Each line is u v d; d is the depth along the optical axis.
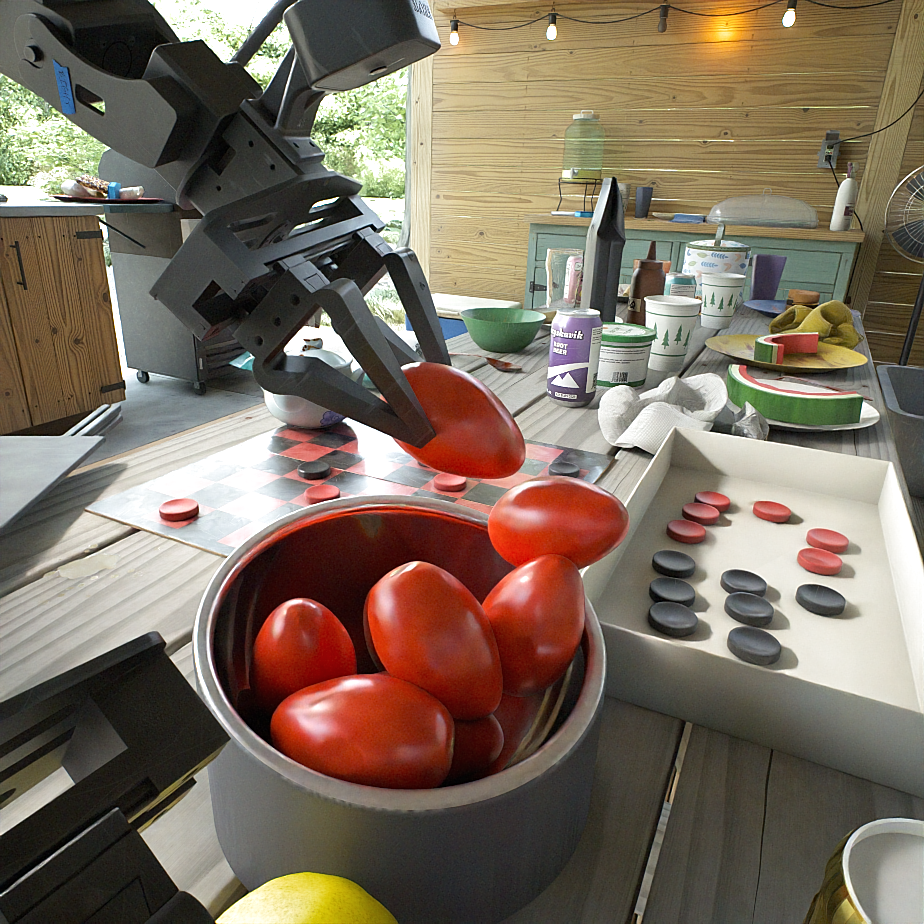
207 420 3.095
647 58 3.409
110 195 2.862
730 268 1.730
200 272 0.238
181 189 0.285
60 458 0.617
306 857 0.246
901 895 0.187
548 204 3.850
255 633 0.339
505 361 1.140
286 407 0.746
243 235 0.270
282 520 0.351
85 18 0.265
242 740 0.245
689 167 3.478
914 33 2.935
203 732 0.128
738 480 0.687
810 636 0.445
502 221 3.998
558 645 0.295
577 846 0.300
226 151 0.289
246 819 0.257
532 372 1.077
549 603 0.292
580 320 0.864
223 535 0.543
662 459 0.655
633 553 0.540
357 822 0.234
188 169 0.285
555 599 0.292
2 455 0.618
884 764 0.333
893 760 0.330
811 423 0.856
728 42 3.240
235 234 0.261
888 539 0.565
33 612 0.445
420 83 3.958
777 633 0.447
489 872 0.253
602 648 0.306
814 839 0.308
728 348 1.254
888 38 2.978
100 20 0.270
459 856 0.244
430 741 0.253
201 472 0.658
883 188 3.150
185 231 3.103
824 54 3.094
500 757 0.324
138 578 0.487
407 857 0.239
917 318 3.008
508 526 0.324
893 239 2.979
